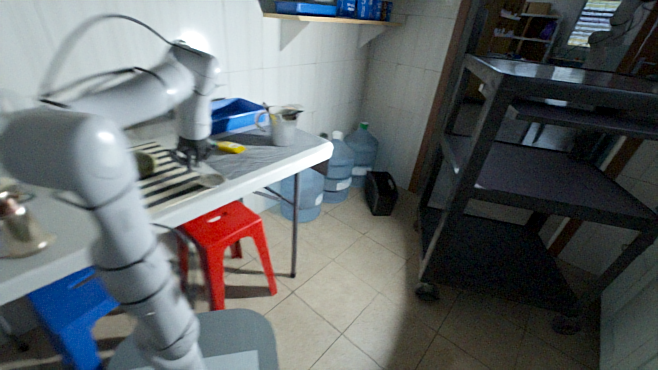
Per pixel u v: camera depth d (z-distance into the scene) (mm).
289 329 1188
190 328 542
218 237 986
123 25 919
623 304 1100
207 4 1085
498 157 1233
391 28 1840
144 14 949
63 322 685
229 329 868
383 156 2256
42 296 740
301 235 1694
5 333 951
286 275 1432
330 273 1462
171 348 507
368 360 1098
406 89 1927
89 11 841
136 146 925
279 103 1582
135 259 381
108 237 339
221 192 739
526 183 1044
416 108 1929
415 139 2018
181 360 588
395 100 2012
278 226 1749
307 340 1152
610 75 1034
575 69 1108
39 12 765
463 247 1412
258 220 1083
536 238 1507
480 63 1016
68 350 694
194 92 585
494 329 1242
